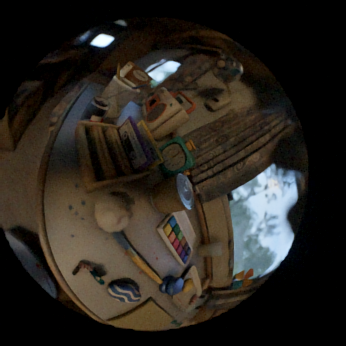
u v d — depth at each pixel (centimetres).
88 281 5.2
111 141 16.2
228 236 25.1
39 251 15.8
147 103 35.8
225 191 27.6
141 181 21.4
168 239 18.1
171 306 7.1
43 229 5.2
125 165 15.8
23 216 20.5
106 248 10.3
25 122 26.2
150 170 19.6
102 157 13.1
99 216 9.5
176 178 18.3
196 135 34.9
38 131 47.0
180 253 18.6
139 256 13.0
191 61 32.6
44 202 6.8
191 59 33.6
